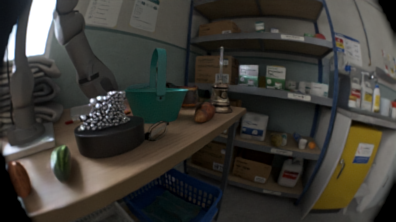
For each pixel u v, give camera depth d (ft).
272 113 3.832
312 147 2.340
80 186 0.244
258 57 3.803
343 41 1.990
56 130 0.538
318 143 2.703
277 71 2.611
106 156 0.459
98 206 0.249
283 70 2.541
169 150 0.632
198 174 4.318
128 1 1.704
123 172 0.402
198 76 3.676
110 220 1.426
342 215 1.032
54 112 0.604
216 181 3.960
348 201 1.059
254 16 3.501
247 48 3.870
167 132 0.869
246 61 4.031
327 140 1.943
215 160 3.752
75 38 0.526
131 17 1.914
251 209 2.639
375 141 0.798
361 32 1.283
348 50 1.947
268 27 3.413
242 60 4.094
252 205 2.783
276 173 3.483
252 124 3.095
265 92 2.663
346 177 1.285
